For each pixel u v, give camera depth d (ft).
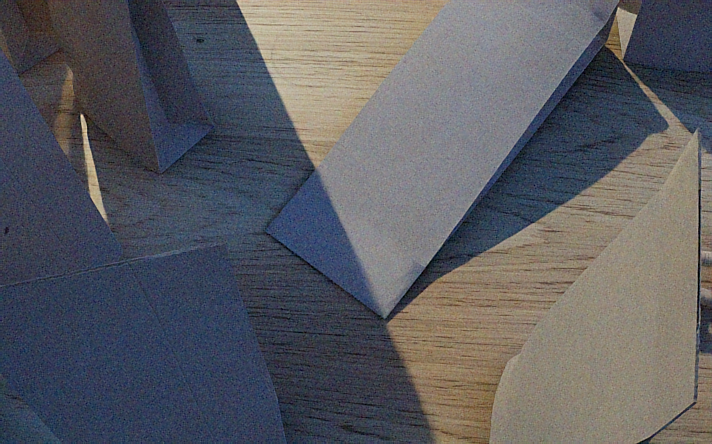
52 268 1.720
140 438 1.340
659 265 1.084
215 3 2.237
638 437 1.022
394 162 1.970
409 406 1.787
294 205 1.967
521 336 1.856
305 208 1.963
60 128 2.067
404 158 1.969
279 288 1.897
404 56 2.036
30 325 0.997
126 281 0.953
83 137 2.056
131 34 1.607
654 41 2.103
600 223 1.976
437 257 1.934
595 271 1.329
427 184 1.947
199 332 1.110
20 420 1.755
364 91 2.121
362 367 1.823
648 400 1.020
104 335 1.063
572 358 1.330
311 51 2.172
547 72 1.985
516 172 2.030
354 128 2.004
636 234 1.189
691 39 2.084
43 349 1.058
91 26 1.715
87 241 1.789
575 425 1.243
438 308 1.882
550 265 1.929
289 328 1.857
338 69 2.149
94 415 1.241
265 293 1.891
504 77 1.988
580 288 1.384
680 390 0.910
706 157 2.058
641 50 2.134
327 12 2.227
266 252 1.933
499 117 1.966
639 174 2.033
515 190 2.009
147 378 1.178
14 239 1.575
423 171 1.955
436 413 1.782
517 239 1.955
